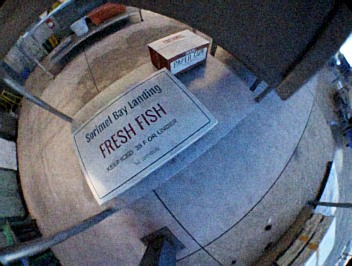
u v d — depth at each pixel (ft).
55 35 4.681
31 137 2.854
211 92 2.081
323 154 2.254
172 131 1.409
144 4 0.458
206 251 1.904
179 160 1.780
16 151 2.705
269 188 2.226
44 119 3.026
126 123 1.457
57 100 3.209
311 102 2.872
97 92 3.116
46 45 4.655
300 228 1.363
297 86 0.204
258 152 2.490
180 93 1.545
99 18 3.208
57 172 2.471
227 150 2.541
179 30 3.889
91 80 3.291
